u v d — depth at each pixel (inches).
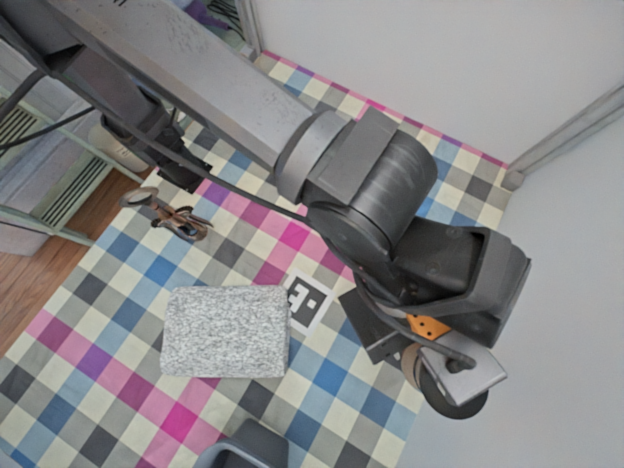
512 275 5.10
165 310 19.14
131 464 16.80
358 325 9.36
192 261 20.02
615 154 13.20
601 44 13.04
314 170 5.04
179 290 18.31
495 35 14.92
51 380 17.98
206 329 17.30
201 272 19.82
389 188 4.94
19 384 17.91
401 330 5.76
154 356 18.37
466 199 21.34
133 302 19.27
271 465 12.61
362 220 4.83
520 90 16.73
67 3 5.09
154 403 17.66
